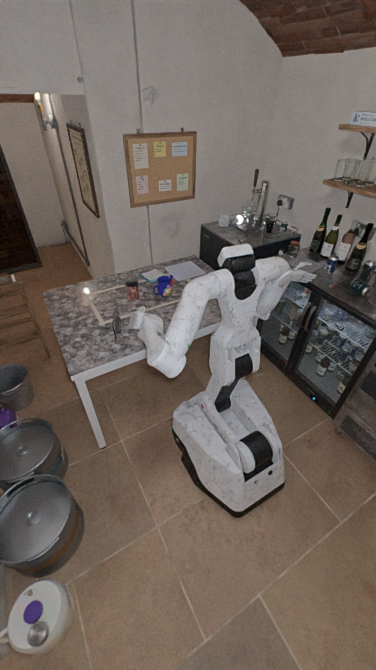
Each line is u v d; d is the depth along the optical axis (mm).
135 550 1473
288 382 2349
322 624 1281
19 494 1447
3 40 1401
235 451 1405
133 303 1866
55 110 2474
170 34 1707
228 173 2423
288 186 2415
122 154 1944
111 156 1918
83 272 3686
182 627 1265
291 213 2475
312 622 1285
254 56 2006
